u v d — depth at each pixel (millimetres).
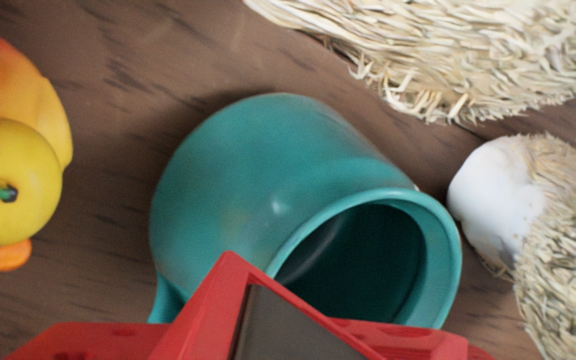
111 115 312
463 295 428
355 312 341
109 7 296
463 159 394
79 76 301
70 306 334
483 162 374
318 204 282
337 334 88
